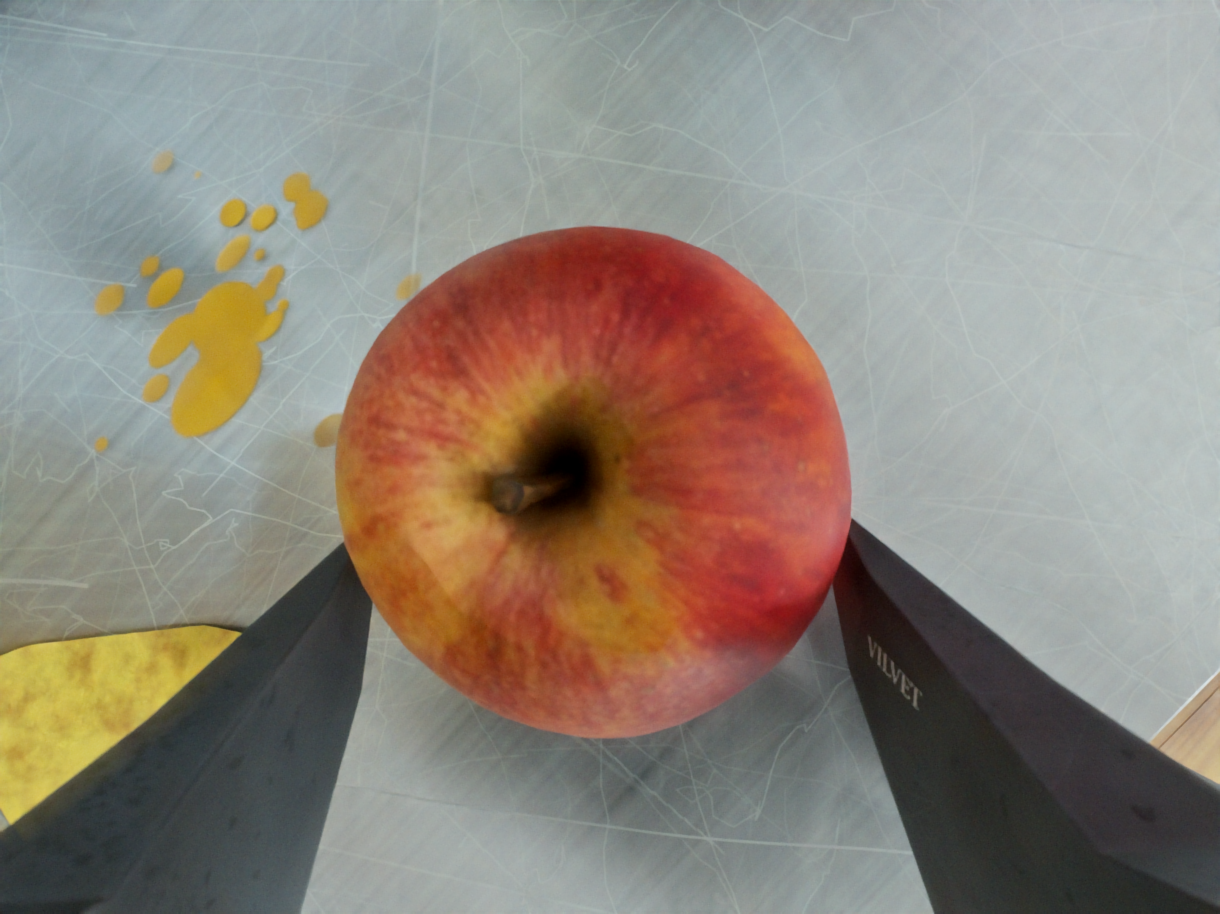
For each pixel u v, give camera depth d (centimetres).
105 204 16.7
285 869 9.5
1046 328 14.5
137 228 16.6
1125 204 14.5
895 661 9.9
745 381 8.8
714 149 15.4
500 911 15.1
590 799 15.0
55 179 16.9
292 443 16.0
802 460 9.1
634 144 15.6
